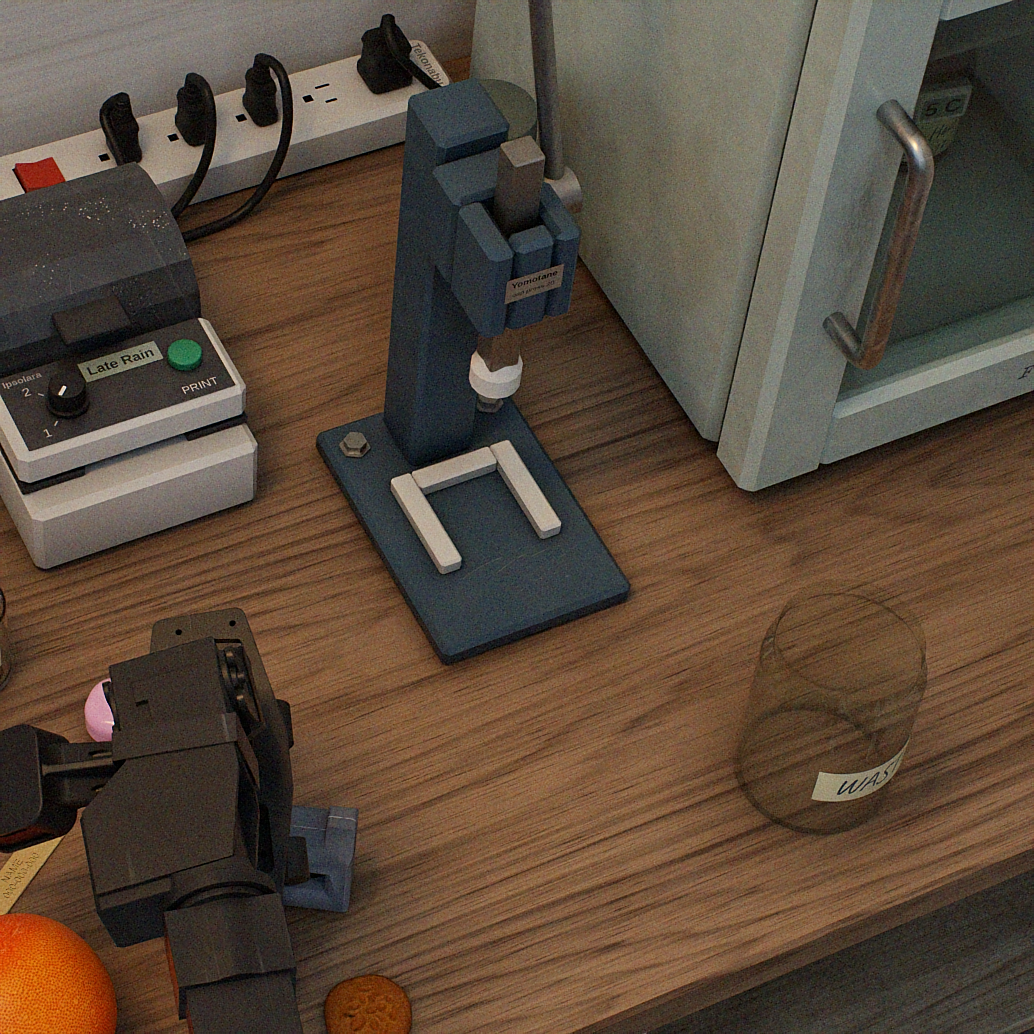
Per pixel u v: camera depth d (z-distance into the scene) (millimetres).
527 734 1502
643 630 1548
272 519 1571
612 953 1429
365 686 1511
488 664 1526
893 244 1396
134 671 1201
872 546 1595
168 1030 1383
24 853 1432
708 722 1516
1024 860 1499
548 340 1664
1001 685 1546
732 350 1547
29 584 1531
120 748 1177
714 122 1471
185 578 1542
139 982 1397
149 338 1532
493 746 1495
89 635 1515
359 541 1567
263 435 1605
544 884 1449
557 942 1430
